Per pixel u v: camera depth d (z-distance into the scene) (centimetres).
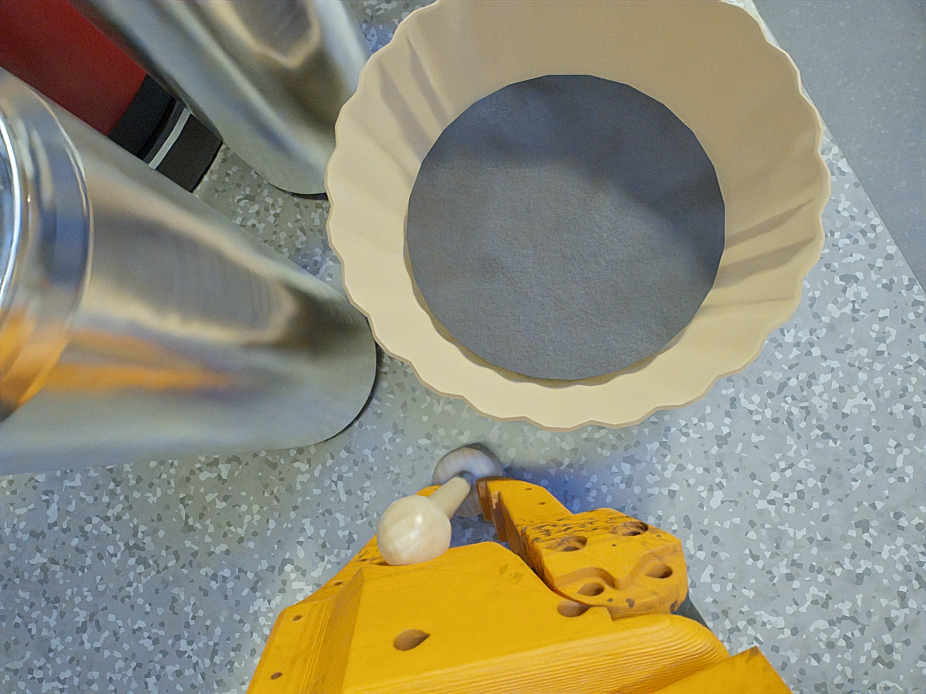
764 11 115.6
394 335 15.6
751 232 16.8
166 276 8.6
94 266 7.2
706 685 6.2
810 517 18.9
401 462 20.4
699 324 17.3
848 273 19.8
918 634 18.3
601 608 7.4
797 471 19.2
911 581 18.5
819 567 18.7
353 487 20.4
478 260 18.7
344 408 18.2
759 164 16.6
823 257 19.9
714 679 6.2
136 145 20.4
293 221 21.8
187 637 20.3
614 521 9.5
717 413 19.6
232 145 18.0
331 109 17.1
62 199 7.0
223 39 12.9
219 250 10.4
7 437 7.2
